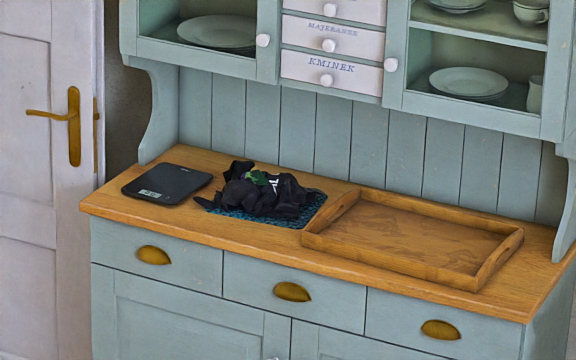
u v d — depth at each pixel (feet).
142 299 13.587
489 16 12.361
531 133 11.996
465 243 12.821
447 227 13.100
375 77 12.570
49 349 14.959
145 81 14.890
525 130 12.013
